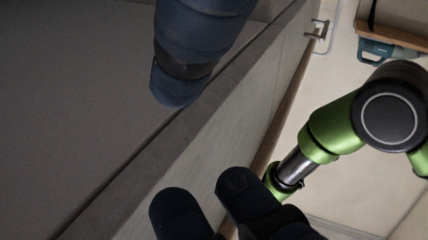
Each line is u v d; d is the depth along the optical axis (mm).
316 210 2233
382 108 294
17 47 220
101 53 211
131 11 319
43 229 84
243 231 73
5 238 78
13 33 254
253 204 76
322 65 1590
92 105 150
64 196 98
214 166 185
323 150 394
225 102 168
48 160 112
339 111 359
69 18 294
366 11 1330
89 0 373
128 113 146
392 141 301
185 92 77
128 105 152
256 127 297
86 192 100
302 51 600
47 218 88
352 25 1400
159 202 77
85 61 197
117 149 122
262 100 286
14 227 83
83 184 104
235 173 87
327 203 2141
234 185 84
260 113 297
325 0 1393
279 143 2025
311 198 2183
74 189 101
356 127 331
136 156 123
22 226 84
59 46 222
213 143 168
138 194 105
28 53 209
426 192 1665
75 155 116
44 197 96
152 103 155
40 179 103
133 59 203
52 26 270
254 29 278
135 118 142
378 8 1295
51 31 256
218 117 163
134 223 101
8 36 246
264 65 248
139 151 128
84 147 121
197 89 78
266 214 74
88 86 167
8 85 164
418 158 288
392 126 293
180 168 130
